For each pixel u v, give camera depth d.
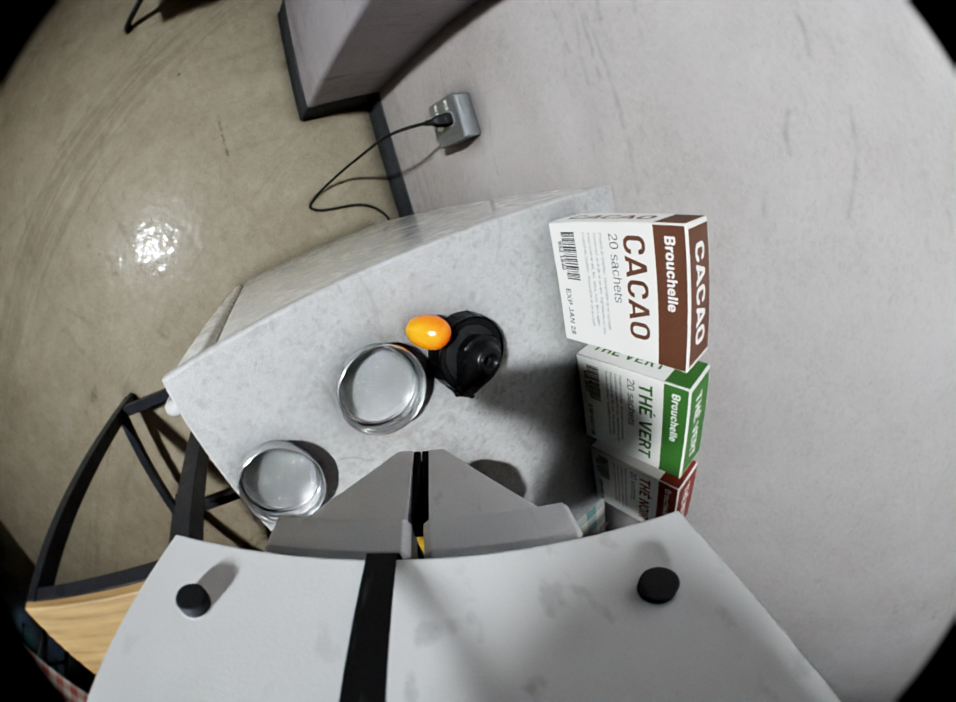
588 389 0.427
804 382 0.343
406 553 0.055
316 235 0.954
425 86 0.682
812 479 0.358
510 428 0.381
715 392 0.486
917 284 0.155
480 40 0.495
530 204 0.369
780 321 0.350
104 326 0.589
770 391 0.397
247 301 0.369
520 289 0.346
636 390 0.360
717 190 0.351
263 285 0.478
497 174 0.665
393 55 0.608
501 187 0.675
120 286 0.608
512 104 0.537
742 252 0.362
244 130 0.730
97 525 0.564
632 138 0.410
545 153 0.546
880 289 0.207
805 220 0.268
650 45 0.302
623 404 0.386
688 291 0.253
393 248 0.329
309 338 0.241
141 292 0.658
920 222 0.127
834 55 0.125
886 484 0.227
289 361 0.235
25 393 0.367
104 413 0.611
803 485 0.375
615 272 0.307
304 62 0.631
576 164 0.510
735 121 0.281
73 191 0.414
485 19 0.455
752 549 0.502
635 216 0.294
